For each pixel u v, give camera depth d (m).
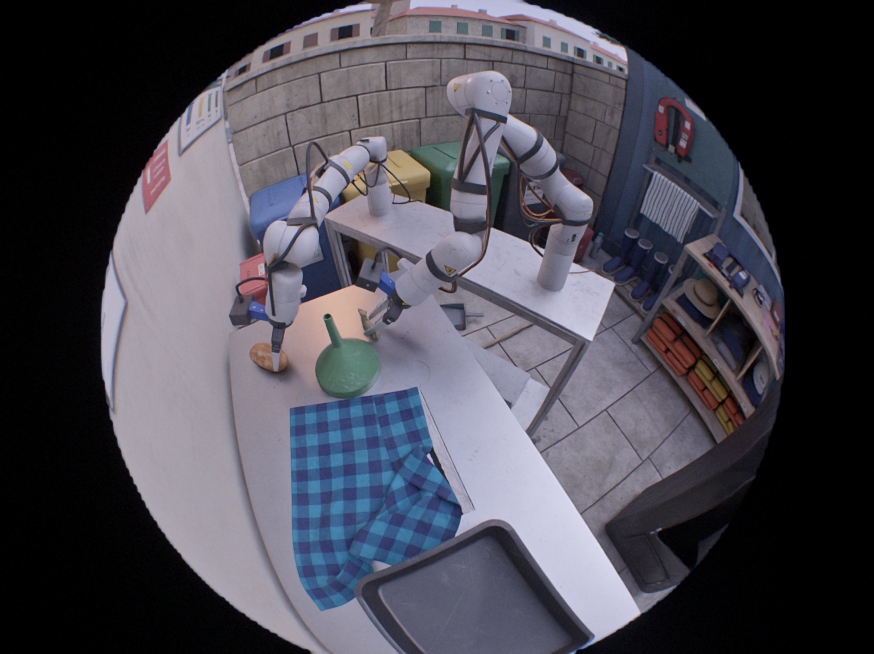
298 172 1.758
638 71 1.227
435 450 0.627
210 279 0.858
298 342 0.797
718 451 0.730
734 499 0.630
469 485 0.581
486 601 0.425
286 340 0.800
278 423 0.650
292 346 0.788
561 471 1.451
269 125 1.397
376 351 0.782
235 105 1.136
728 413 1.337
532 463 0.607
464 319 2.074
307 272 1.690
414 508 0.524
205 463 0.474
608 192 2.295
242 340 0.798
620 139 1.895
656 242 2.088
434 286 0.658
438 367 0.755
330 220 1.232
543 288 0.964
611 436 1.556
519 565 0.456
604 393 1.729
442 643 0.358
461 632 0.378
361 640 0.350
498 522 0.474
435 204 1.872
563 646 0.309
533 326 2.048
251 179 1.596
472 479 0.589
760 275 1.153
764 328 0.955
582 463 1.471
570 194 0.723
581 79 1.832
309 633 0.368
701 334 1.413
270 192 1.447
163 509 0.236
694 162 1.341
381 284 0.684
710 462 0.716
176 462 0.364
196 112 0.597
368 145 0.988
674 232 1.688
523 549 0.440
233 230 1.304
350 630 0.366
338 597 0.418
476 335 1.998
